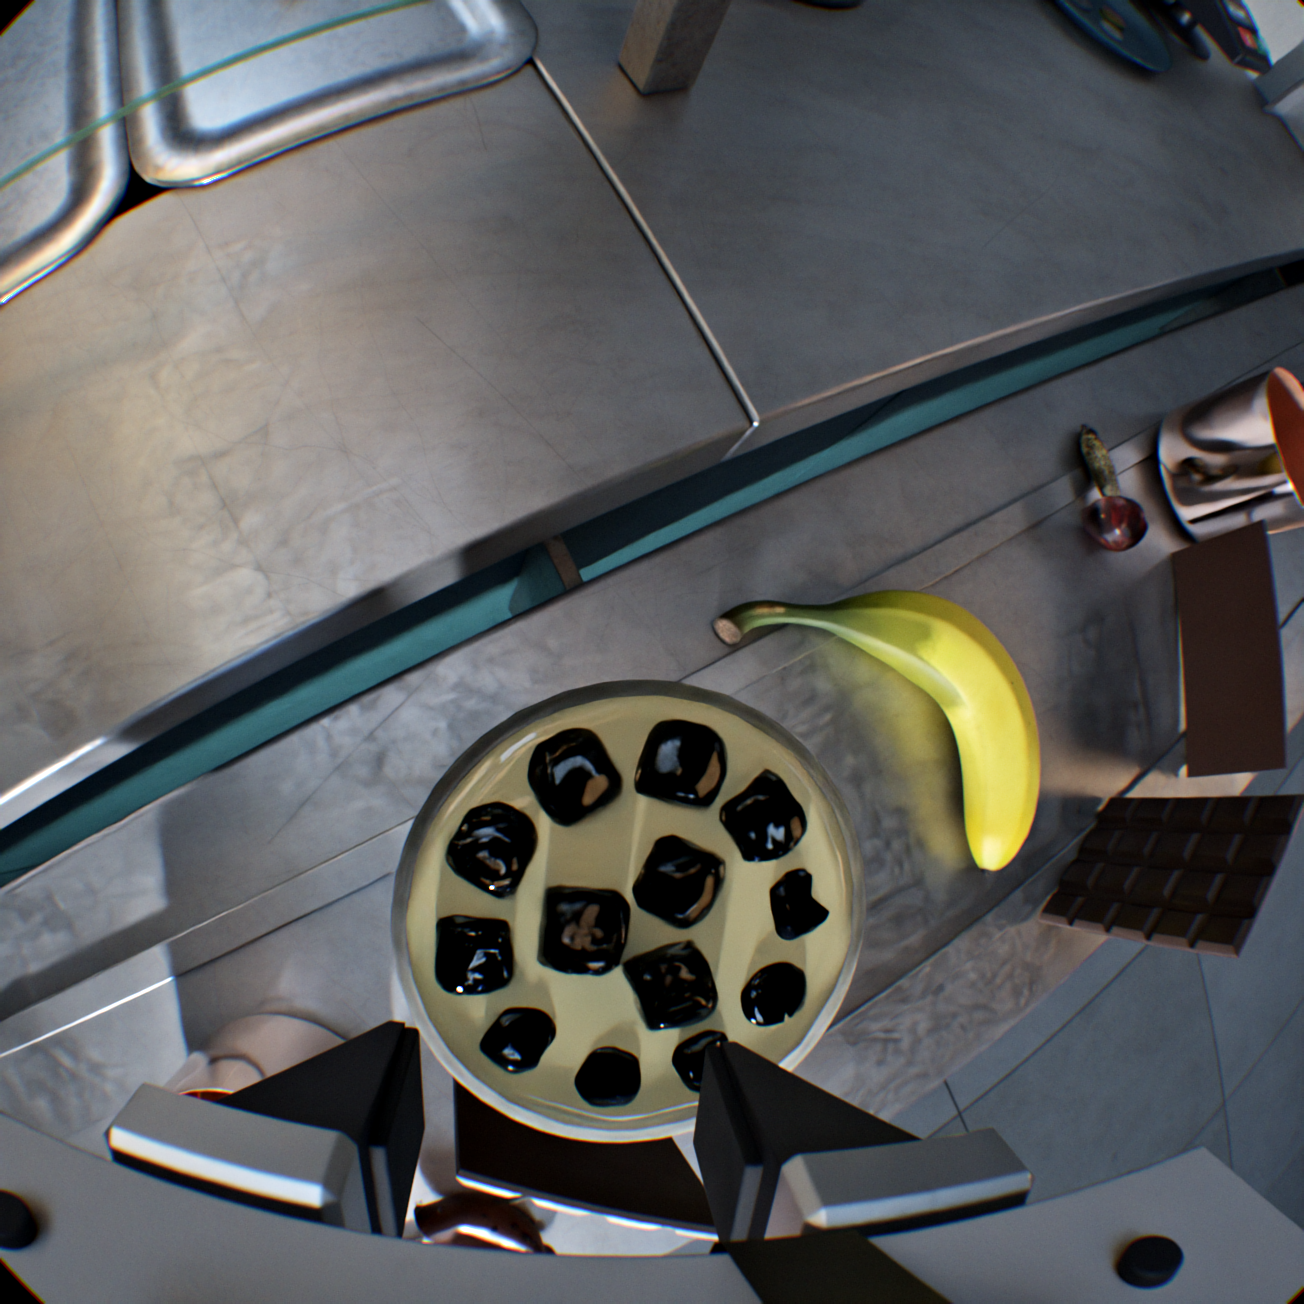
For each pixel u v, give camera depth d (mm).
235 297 226
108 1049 228
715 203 274
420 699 280
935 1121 1192
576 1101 136
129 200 379
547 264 254
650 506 403
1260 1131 1421
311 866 263
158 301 219
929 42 326
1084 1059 1284
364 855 265
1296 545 422
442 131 252
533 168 258
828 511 328
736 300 270
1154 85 393
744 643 312
